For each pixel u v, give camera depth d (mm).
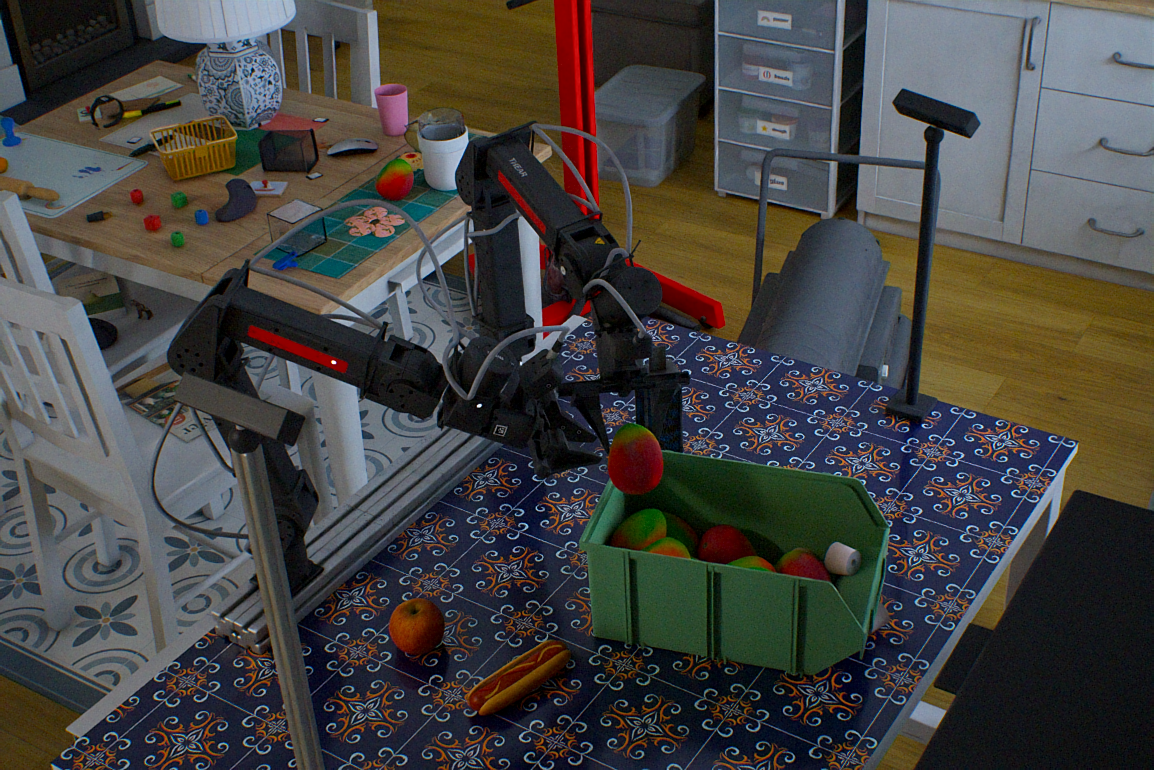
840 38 4387
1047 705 1454
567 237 1999
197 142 3579
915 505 2192
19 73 5724
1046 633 1534
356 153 3476
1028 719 1440
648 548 1949
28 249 3066
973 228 4427
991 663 1503
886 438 2328
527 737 1860
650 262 4544
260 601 2028
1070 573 1606
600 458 1922
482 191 2155
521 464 2319
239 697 1940
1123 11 3889
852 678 1915
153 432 3125
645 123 4789
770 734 1844
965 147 4325
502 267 2235
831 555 1990
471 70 5842
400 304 4173
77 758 1868
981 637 1546
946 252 4506
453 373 1823
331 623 2046
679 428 2276
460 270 4561
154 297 3585
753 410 2407
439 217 3206
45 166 3507
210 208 3293
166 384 3263
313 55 6051
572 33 3783
